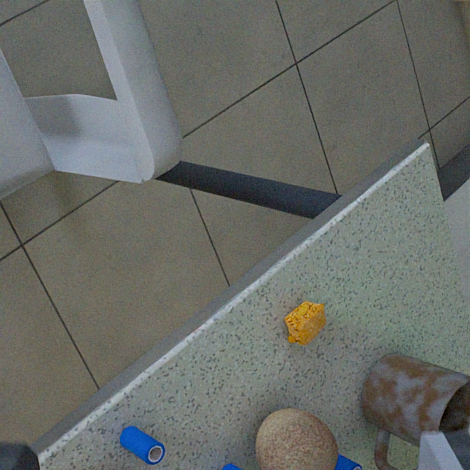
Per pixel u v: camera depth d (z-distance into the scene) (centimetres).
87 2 71.5
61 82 136.7
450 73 202.0
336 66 176.6
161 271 156.8
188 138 155.3
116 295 151.2
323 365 77.3
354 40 178.7
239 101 161.5
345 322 78.2
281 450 68.6
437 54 197.6
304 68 170.8
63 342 145.8
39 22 132.2
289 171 173.2
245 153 164.8
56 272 142.5
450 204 190.6
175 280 159.3
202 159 158.3
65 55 136.3
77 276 145.3
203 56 154.2
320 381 77.5
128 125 76.7
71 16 135.7
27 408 143.3
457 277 88.7
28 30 131.3
